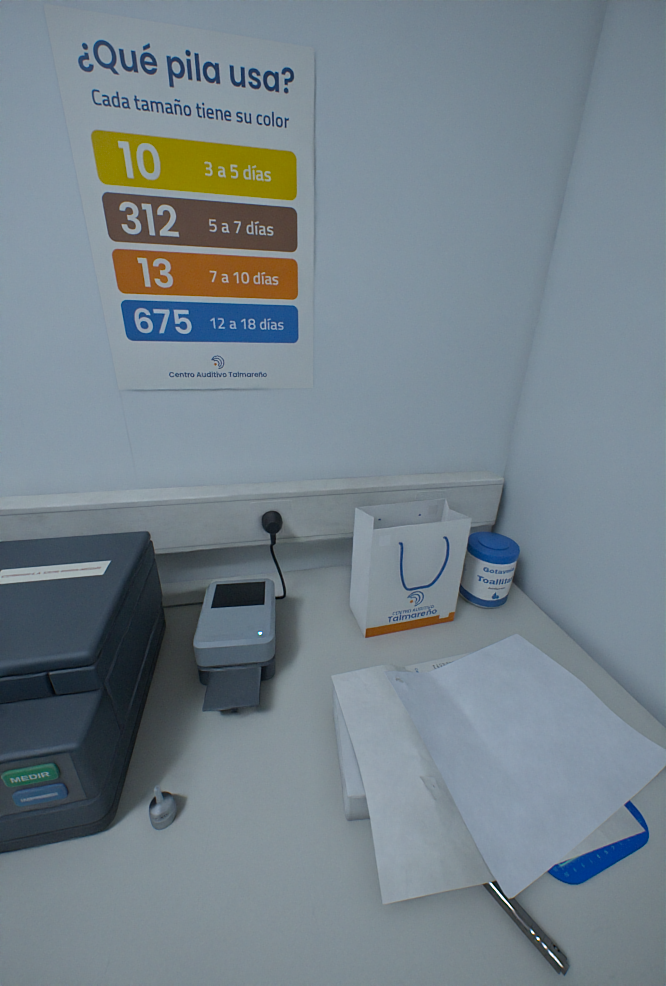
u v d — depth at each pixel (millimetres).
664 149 455
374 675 489
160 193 498
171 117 471
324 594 707
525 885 335
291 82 480
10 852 354
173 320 558
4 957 296
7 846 346
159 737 456
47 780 319
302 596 701
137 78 452
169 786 408
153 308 547
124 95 455
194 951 301
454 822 359
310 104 492
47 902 324
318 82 487
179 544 647
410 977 291
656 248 471
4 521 575
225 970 292
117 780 384
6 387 552
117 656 405
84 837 366
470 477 729
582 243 572
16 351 537
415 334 637
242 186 512
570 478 620
